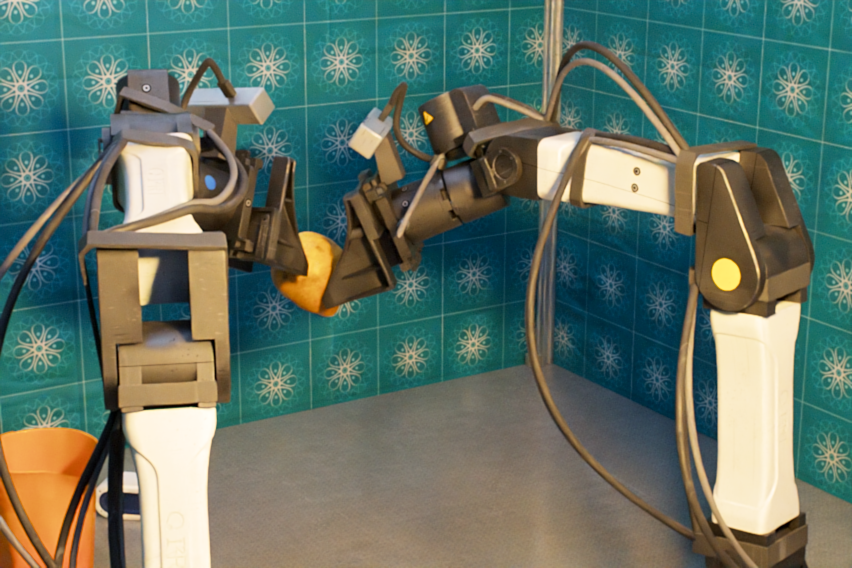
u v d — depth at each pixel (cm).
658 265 210.1
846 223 180.5
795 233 133.7
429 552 173.4
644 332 214.8
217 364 112.2
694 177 132.0
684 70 200.1
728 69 193.3
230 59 196.4
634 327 216.5
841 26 176.8
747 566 135.7
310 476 193.3
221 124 144.4
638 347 216.4
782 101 186.3
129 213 116.5
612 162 138.6
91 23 185.7
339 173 208.8
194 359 112.0
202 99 146.6
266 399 211.3
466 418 212.5
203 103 146.0
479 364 229.3
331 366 215.6
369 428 208.8
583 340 227.0
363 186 151.4
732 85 193.1
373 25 206.1
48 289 190.9
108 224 193.0
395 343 220.4
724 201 129.0
